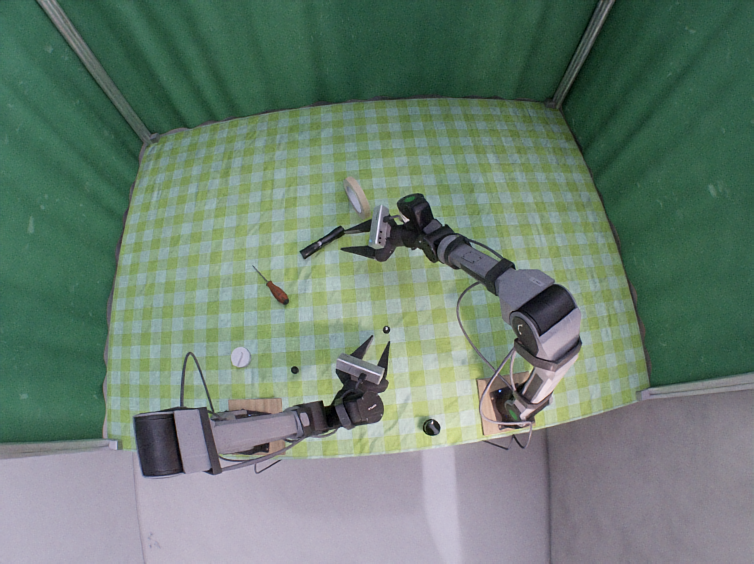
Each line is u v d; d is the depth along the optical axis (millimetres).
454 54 896
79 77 662
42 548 723
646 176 720
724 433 505
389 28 806
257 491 1417
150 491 1390
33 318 554
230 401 765
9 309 485
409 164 978
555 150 1002
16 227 508
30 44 462
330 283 866
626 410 902
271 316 841
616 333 811
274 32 771
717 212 510
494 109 1056
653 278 763
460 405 769
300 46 843
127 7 576
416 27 808
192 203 952
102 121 795
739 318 473
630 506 801
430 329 827
